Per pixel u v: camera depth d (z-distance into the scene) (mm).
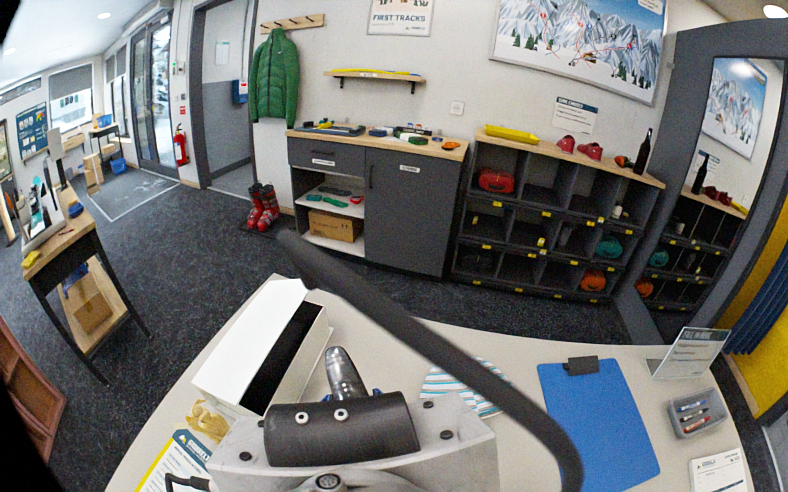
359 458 76
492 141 1331
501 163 1748
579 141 1617
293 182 1603
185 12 1465
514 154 1708
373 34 1522
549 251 1578
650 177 1330
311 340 415
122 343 640
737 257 689
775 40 347
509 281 1720
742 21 514
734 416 659
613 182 1401
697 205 1009
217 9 1824
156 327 865
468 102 1640
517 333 1460
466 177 1860
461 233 1628
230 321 451
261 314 378
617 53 1304
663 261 1233
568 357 519
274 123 1902
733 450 177
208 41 1926
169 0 1323
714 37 765
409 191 1469
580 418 375
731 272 709
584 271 1600
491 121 1669
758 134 577
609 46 1298
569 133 1609
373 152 1405
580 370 474
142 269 1146
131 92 2017
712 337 387
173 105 1972
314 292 600
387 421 90
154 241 1436
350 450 77
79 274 534
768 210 535
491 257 1762
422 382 443
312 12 1478
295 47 1546
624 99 1432
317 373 414
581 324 1550
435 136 1702
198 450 190
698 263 936
